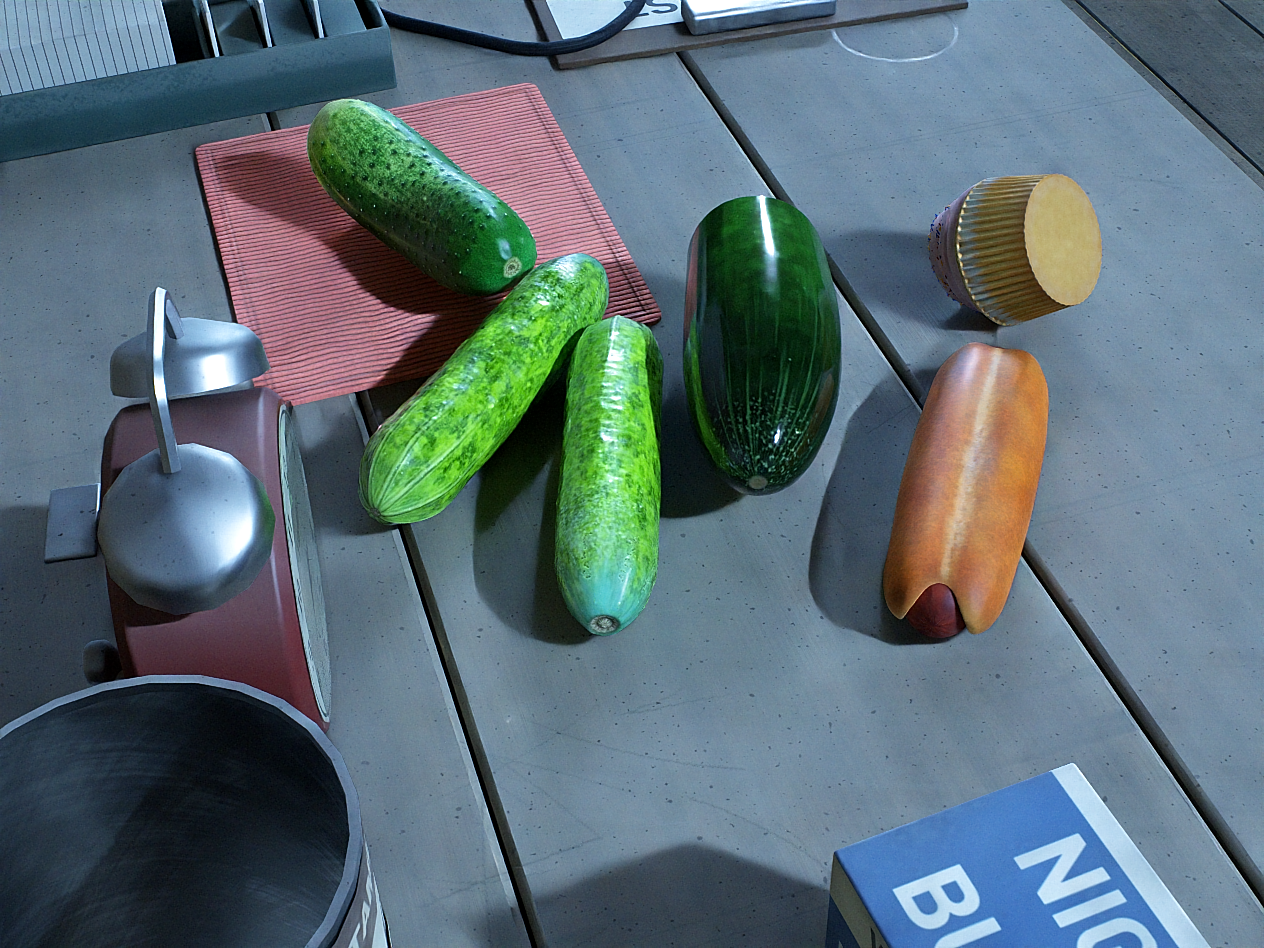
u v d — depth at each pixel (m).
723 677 0.585
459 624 0.606
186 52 0.896
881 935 0.408
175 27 0.885
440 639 0.604
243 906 0.481
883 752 0.560
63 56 0.817
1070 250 0.694
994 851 0.424
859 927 0.422
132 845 0.452
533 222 0.780
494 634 0.602
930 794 0.548
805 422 0.611
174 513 0.453
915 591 0.577
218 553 0.454
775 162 0.815
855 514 0.641
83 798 0.433
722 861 0.531
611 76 0.877
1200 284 0.737
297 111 0.860
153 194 0.809
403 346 0.717
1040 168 0.805
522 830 0.542
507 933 0.515
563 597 0.591
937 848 0.425
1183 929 0.407
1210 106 2.293
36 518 0.651
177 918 0.479
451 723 0.574
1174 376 0.694
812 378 0.619
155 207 0.801
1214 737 0.561
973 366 0.654
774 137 0.831
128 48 0.825
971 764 0.556
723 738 0.566
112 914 0.464
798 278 0.649
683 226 0.779
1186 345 0.708
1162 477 0.651
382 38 0.853
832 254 0.760
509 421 0.654
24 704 0.585
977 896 0.415
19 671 0.596
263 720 0.416
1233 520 0.633
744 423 0.605
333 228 0.781
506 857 0.545
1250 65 2.367
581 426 0.627
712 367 0.623
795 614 0.605
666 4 0.921
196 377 0.496
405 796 0.553
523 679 0.587
